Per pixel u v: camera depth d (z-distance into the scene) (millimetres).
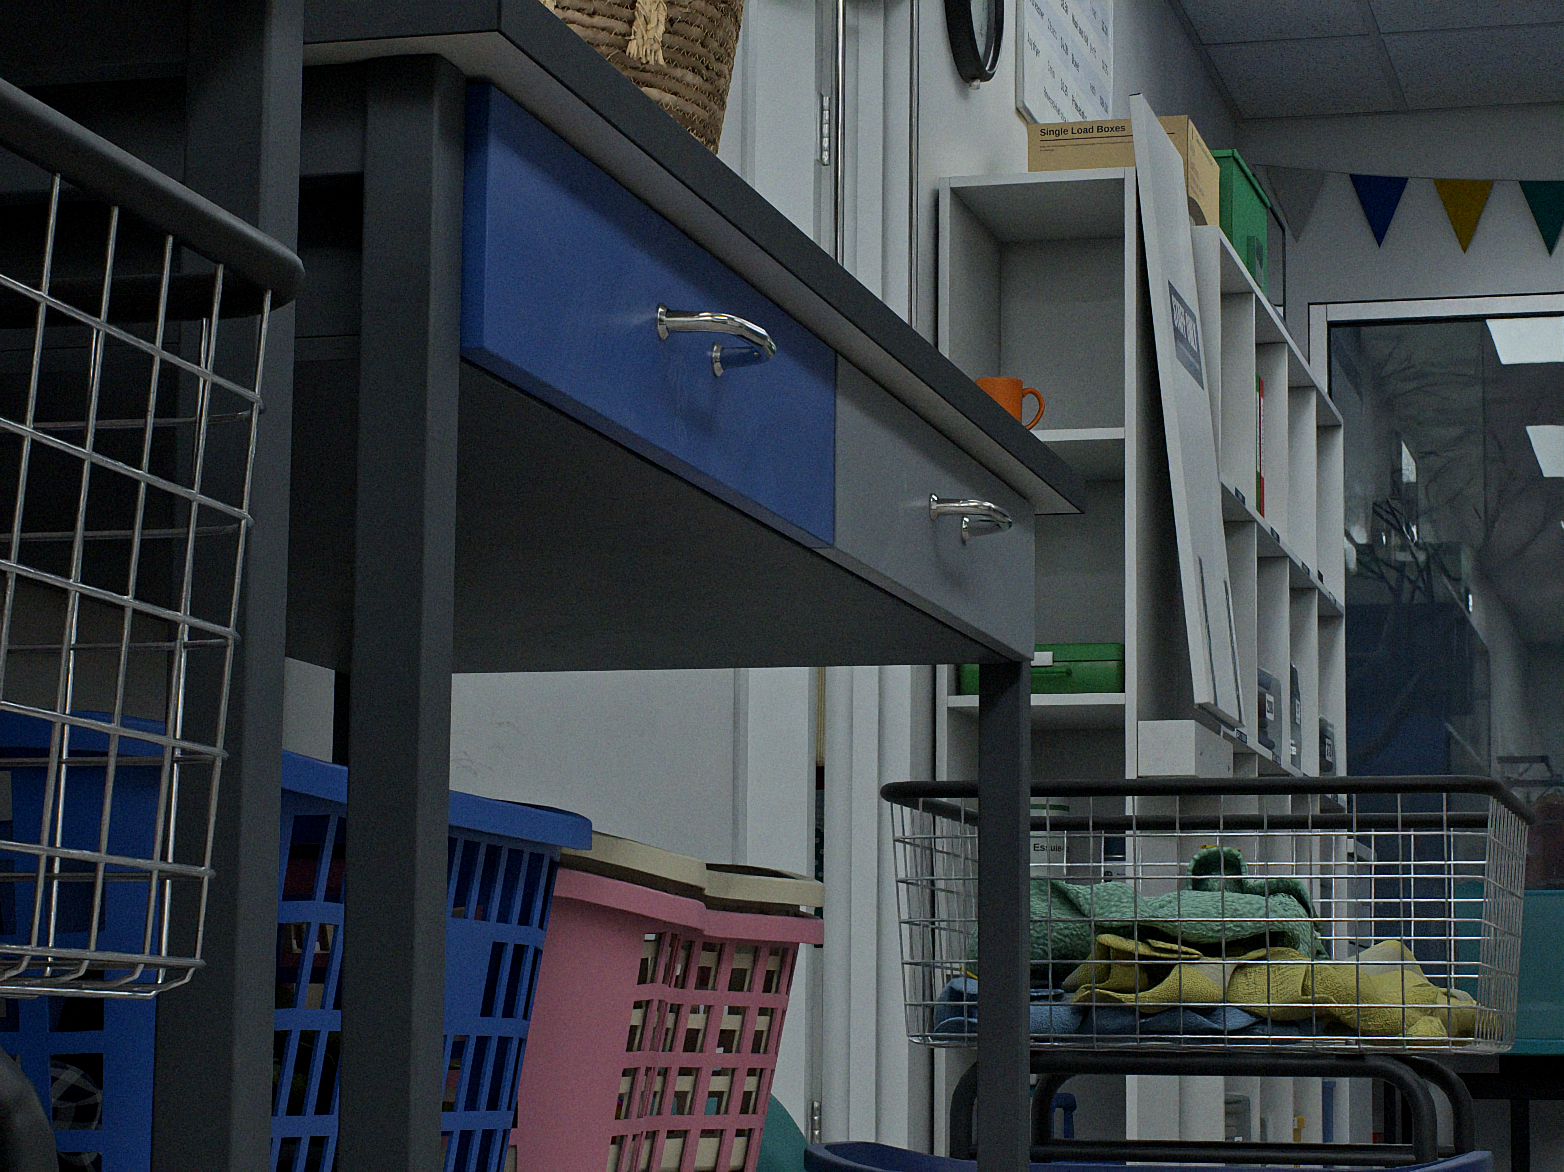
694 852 4438
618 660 3038
